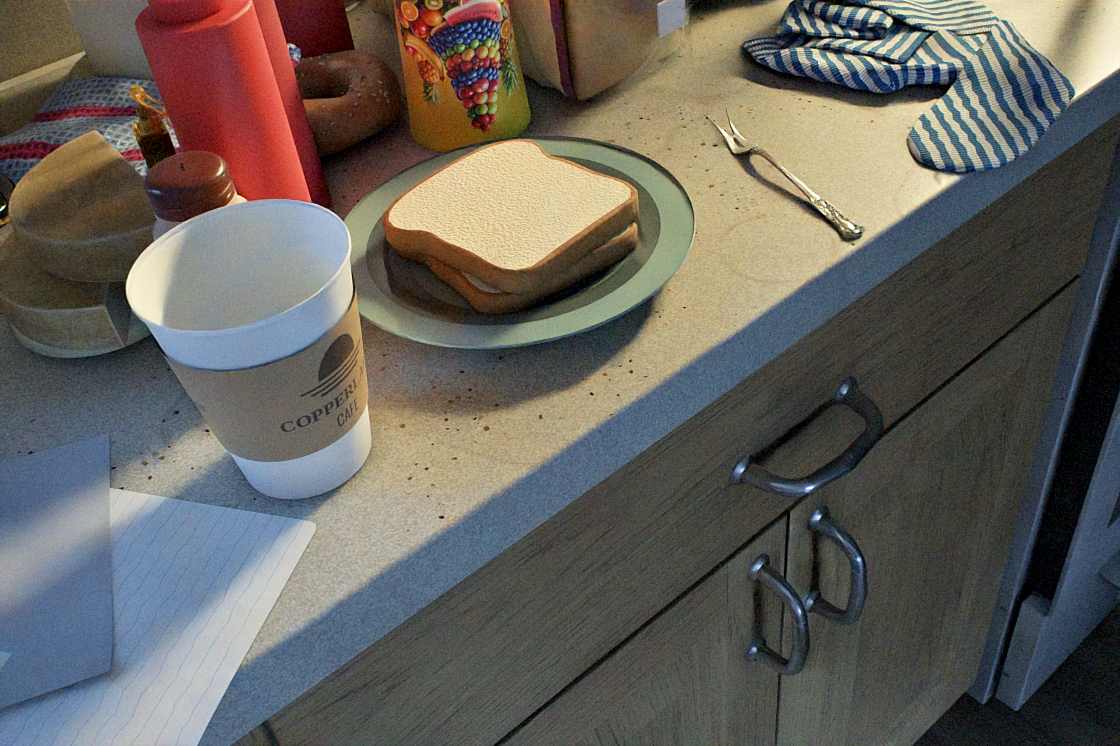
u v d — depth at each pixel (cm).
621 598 64.3
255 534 47.9
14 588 46.8
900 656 104.9
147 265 45.3
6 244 61.1
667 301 57.1
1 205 69.2
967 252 72.9
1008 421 94.5
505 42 68.0
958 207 64.2
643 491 60.3
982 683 132.2
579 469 51.5
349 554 46.6
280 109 55.2
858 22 75.6
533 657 60.9
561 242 55.6
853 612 78.6
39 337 57.2
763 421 65.5
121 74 79.6
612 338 55.3
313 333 43.1
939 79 69.9
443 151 70.8
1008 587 119.9
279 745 50.2
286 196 56.8
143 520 49.1
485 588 54.9
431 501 48.3
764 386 63.6
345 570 45.9
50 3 84.9
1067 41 73.4
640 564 63.9
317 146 70.3
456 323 55.1
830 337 66.1
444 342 53.9
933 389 79.9
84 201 57.8
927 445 84.2
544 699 63.9
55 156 62.5
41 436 54.3
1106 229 88.9
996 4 78.5
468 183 61.1
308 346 43.3
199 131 53.2
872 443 66.5
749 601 76.2
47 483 51.6
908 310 71.2
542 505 50.9
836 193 62.9
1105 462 101.9
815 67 72.0
